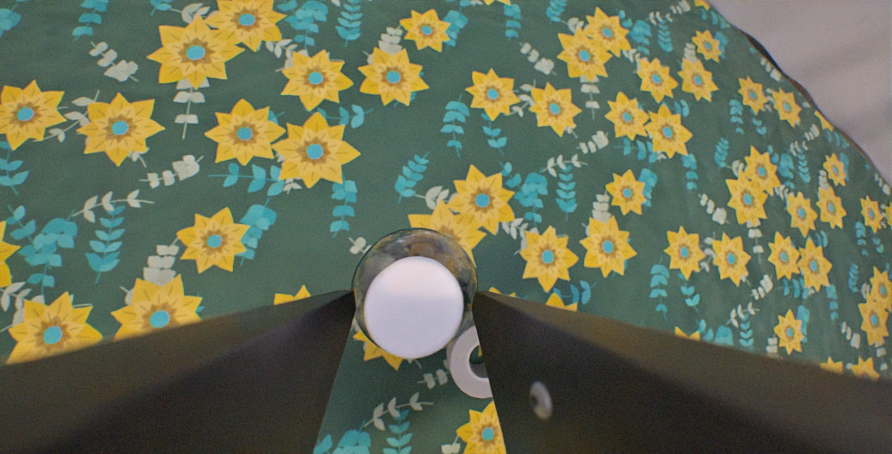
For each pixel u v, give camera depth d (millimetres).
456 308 66
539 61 247
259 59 196
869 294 296
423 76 221
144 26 183
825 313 275
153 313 160
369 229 194
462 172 215
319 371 55
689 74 286
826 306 277
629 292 229
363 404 176
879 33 251
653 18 288
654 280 236
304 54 204
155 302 161
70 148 163
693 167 266
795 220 286
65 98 166
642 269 235
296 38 204
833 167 316
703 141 274
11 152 156
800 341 262
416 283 65
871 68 276
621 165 248
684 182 260
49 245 153
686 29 296
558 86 247
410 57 221
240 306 170
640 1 288
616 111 256
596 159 243
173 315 162
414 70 220
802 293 272
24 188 155
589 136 245
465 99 225
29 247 151
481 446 187
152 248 165
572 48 257
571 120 244
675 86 278
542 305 63
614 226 236
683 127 271
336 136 199
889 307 300
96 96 171
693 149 270
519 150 228
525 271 213
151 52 182
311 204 189
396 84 215
